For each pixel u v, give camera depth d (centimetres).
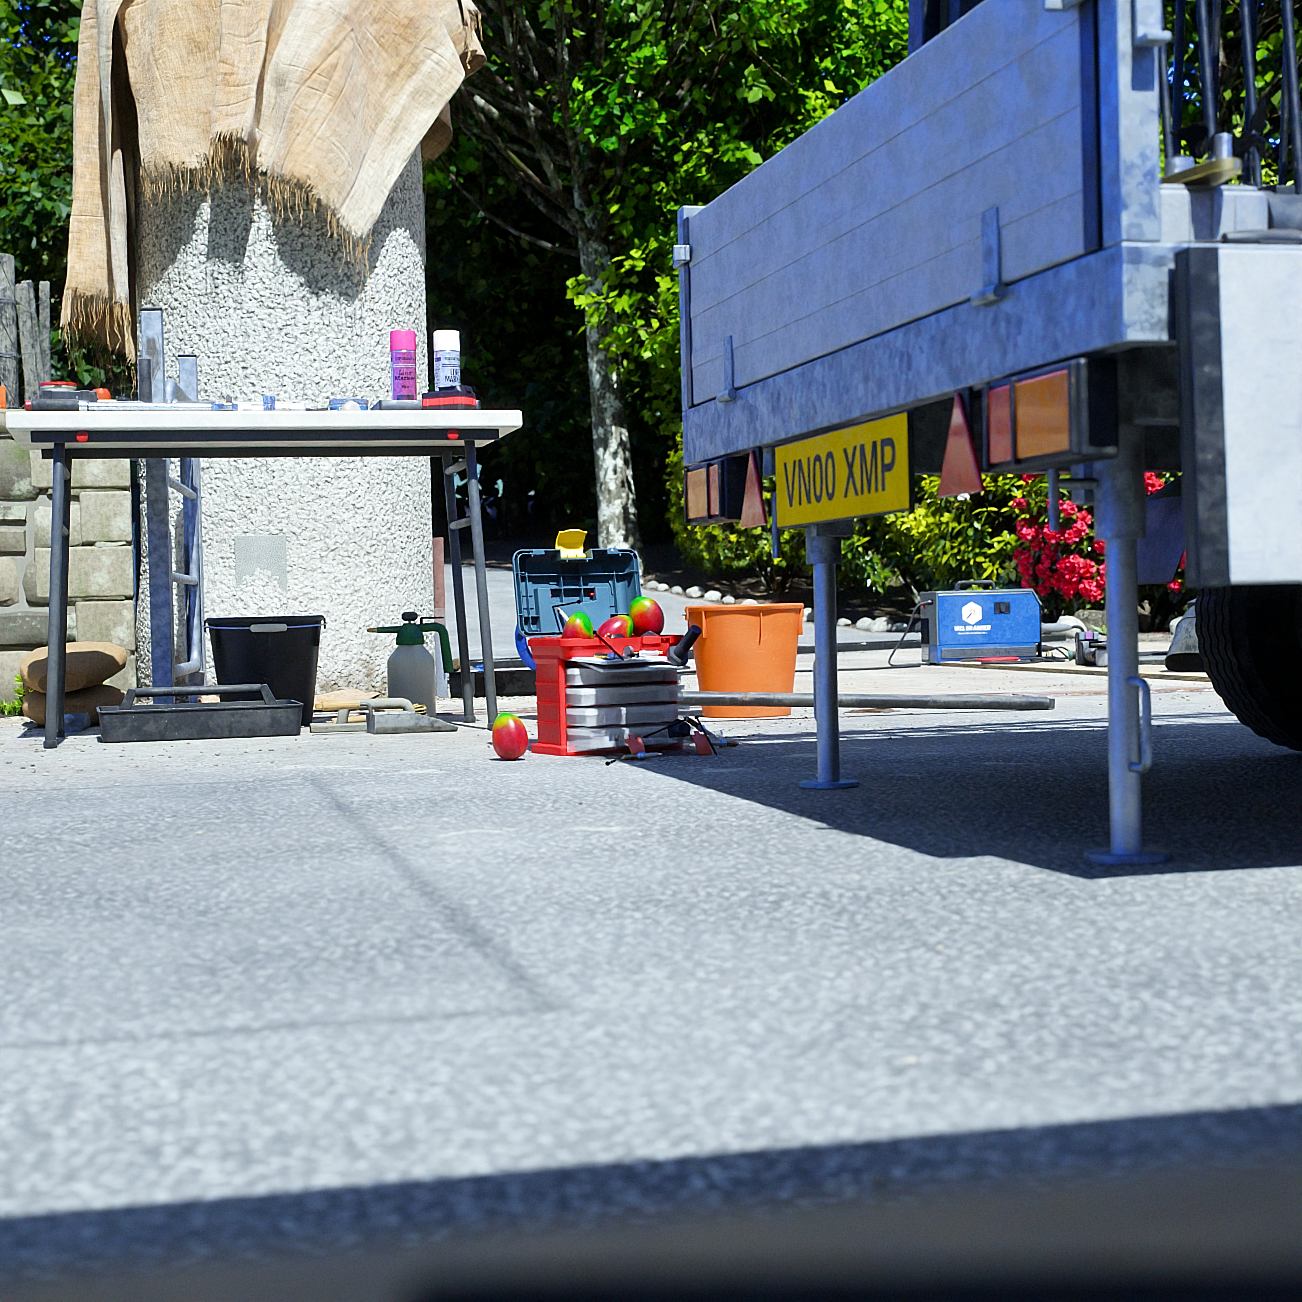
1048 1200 28.6
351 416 473.5
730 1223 27.9
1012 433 209.9
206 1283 25.9
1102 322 193.8
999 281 216.2
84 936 187.5
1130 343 191.0
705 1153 108.1
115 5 635.7
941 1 289.0
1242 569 187.6
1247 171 306.2
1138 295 190.0
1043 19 204.0
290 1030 142.7
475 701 651.2
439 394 485.8
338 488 654.2
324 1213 99.0
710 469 322.7
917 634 1688.7
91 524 661.6
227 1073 129.8
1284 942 168.3
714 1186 101.9
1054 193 202.7
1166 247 190.6
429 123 659.4
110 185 656.9
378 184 652.1
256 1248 93.7
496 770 369.3
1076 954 165.2
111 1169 107.8
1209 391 186.9
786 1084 123.1
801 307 280.9
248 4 631.6
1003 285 215.2
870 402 255.9
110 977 165.7
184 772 383.1
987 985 152.9
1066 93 199.5
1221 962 160.0
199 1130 115.6
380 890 213.6
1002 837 246.9
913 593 1988.5
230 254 648.0
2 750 462.4
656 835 258.3
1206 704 527.9
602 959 168.4
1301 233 198.2
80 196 669.5
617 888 210.6
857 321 259.7
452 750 425.1
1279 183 308.0
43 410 462.6
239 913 199.6
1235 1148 106.5
